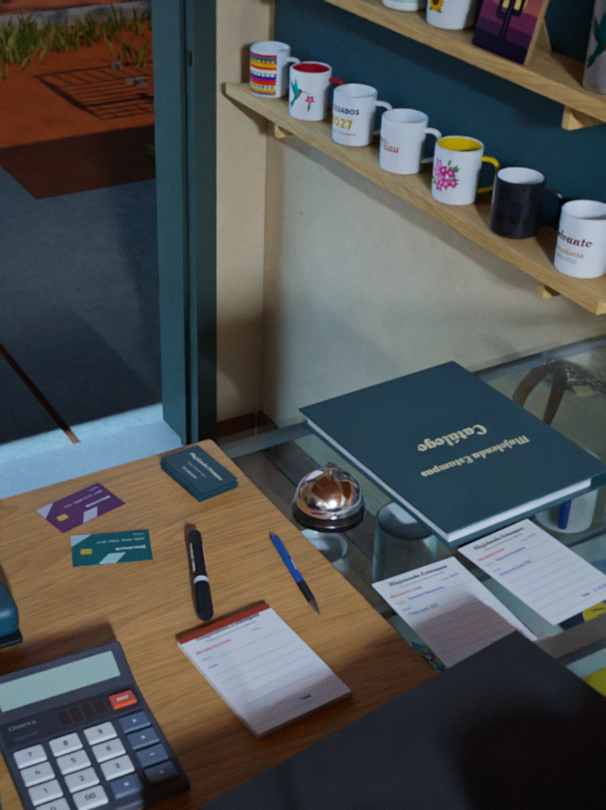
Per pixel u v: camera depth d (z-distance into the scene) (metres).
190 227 2.923
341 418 1.569
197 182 2.843
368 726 1.071
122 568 1.342
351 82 2.500
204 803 1.077
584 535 2.054
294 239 2.893
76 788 1.065
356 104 2.347
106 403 3.445
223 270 3.002
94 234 4.402
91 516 1.417
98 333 3.785
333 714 1.171
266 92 2.618
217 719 1.160
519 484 1.458
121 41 6.054
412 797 1.008
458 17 2.052
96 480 1.479
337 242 2.732
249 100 2.613
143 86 5.866
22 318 3.851
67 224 4.467
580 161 1.994
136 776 1.077
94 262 4.207
